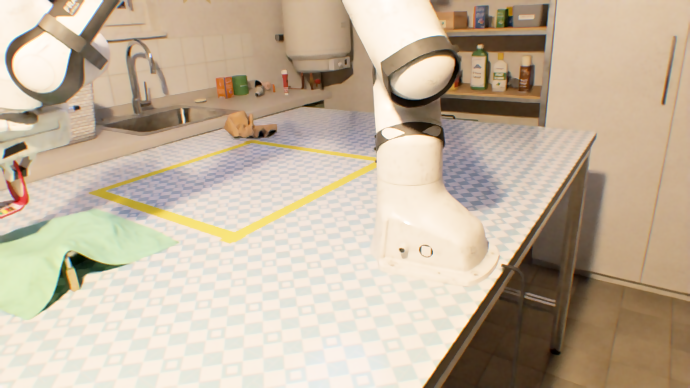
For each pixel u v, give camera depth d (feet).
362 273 2.455
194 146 5.282
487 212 3.116
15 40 1.973
